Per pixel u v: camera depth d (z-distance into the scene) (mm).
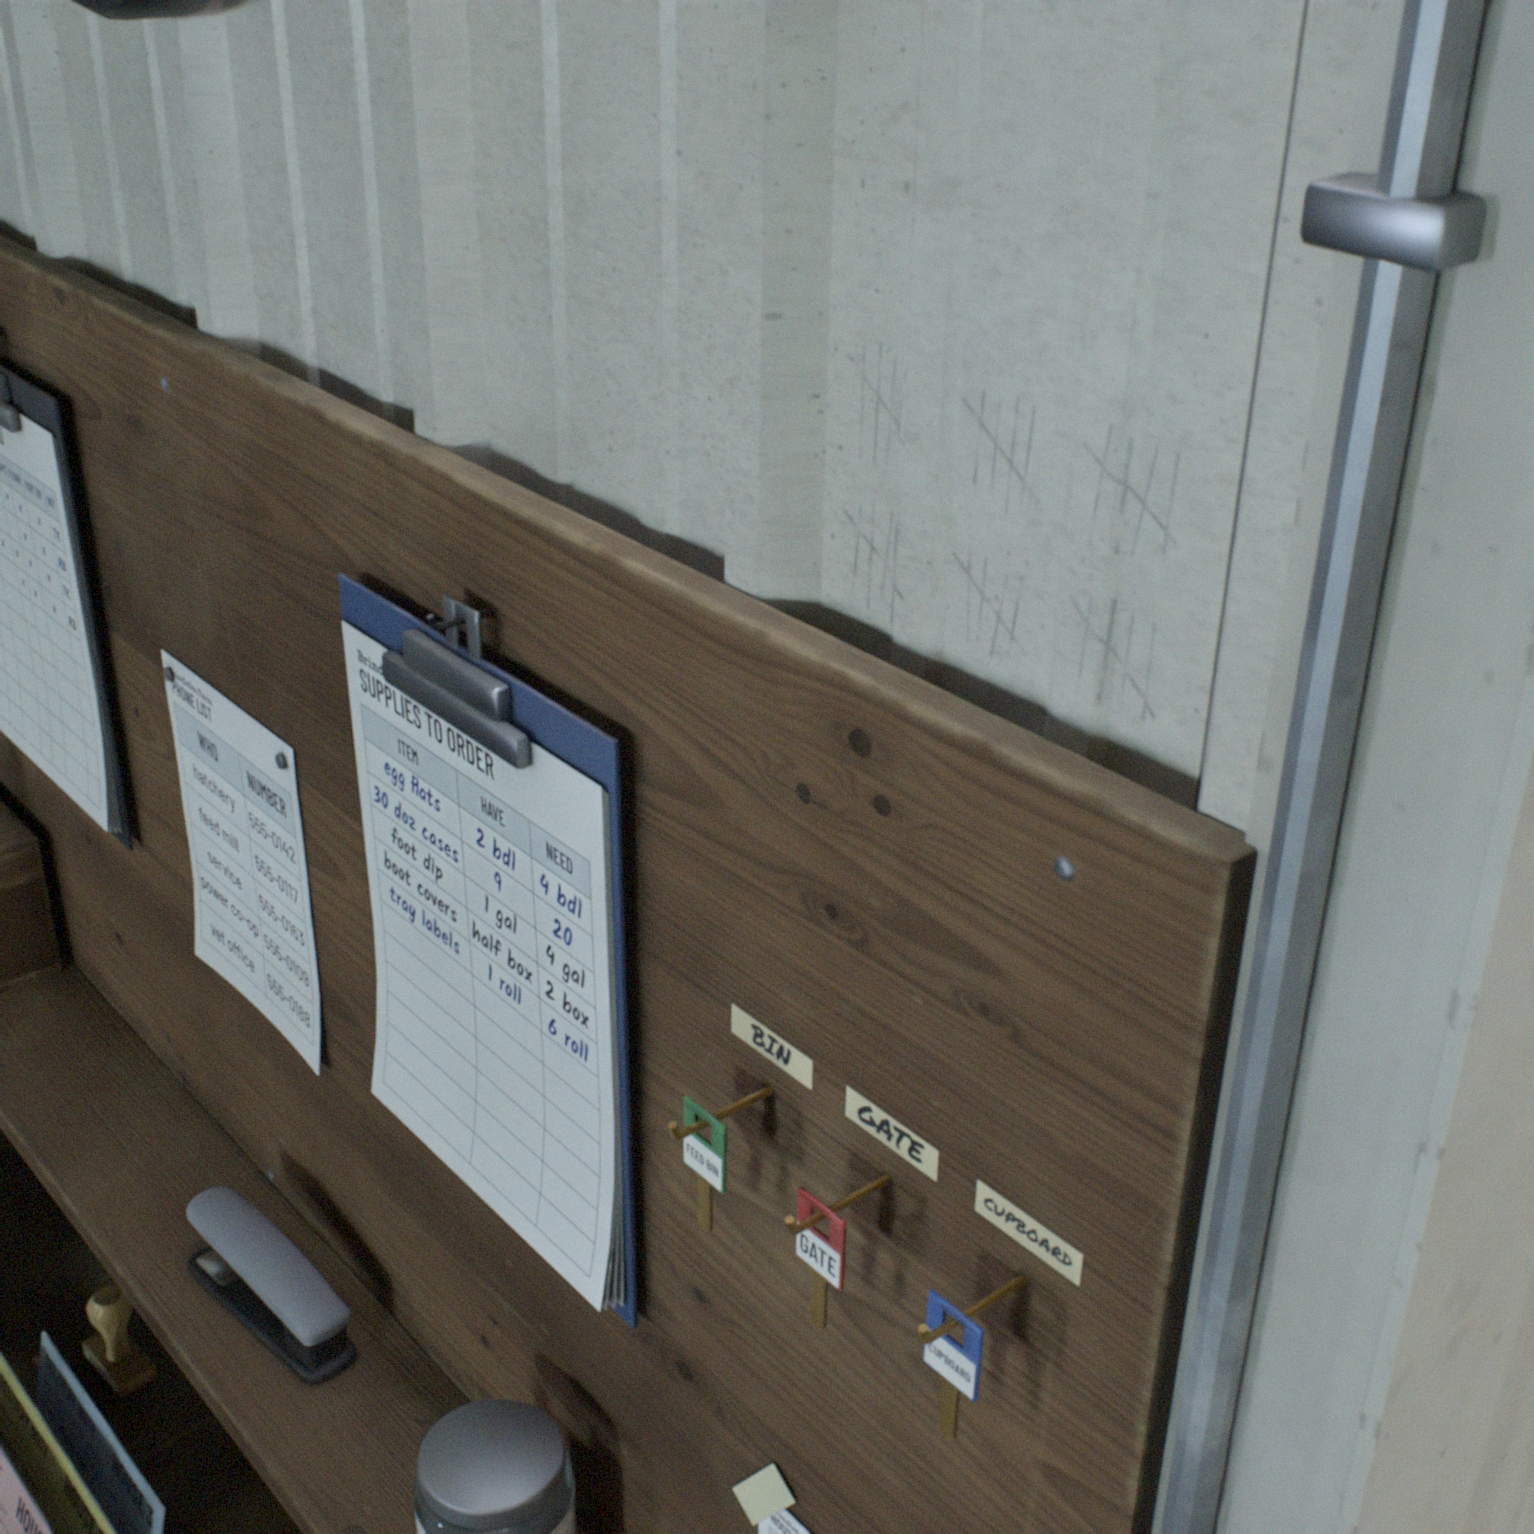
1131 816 575
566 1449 1053
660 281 734
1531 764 479
